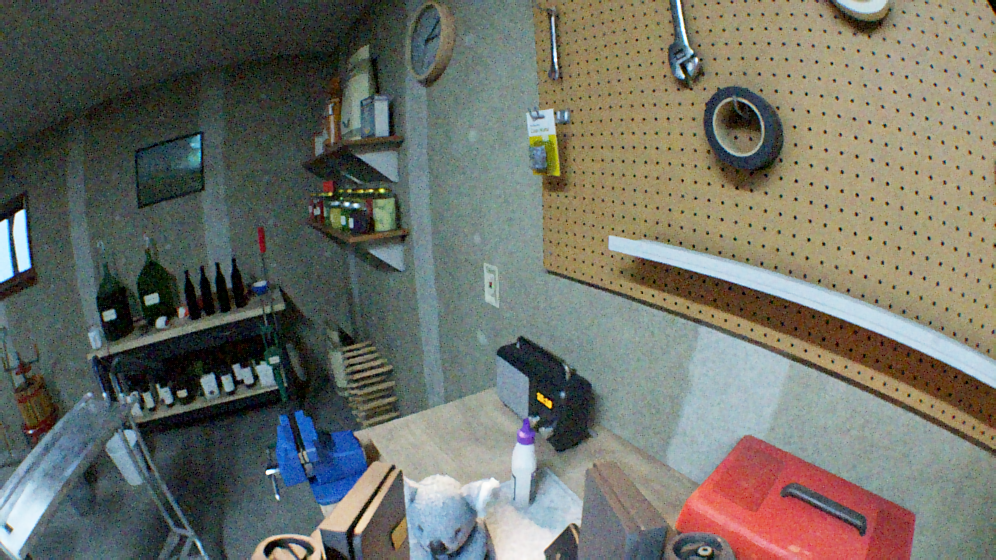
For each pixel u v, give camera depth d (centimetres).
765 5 31.4
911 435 26.7
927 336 19.7
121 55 102.4
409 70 124.3
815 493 33.6
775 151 38.9
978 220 12.9
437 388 172.1
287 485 65.5
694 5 41.7
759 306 49.4
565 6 63.9
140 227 193.1
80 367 178.1
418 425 91.9
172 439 205.5
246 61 200.6
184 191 206.4
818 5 23.8
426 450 83.1
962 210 15.3
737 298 52.7
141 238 195.6
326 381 292.8
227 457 198.4
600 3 56.7
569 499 66.9
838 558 24.2
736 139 45.8
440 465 78.4
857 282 33.9
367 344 253.2
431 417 95.0
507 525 62.1
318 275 280.0
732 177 48.5
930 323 23.1
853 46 22.5
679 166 56.2
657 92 54.9
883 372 30.9
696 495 42.3
